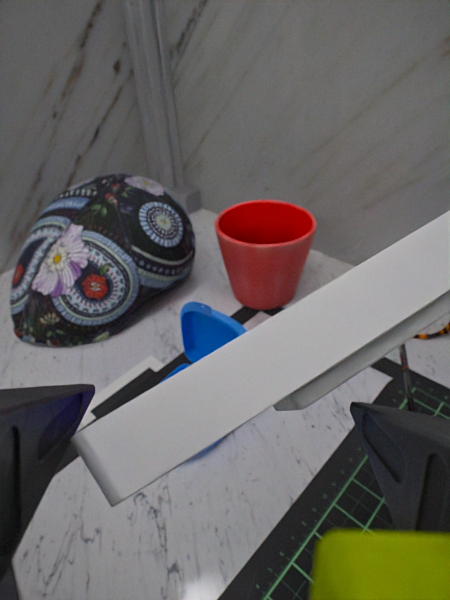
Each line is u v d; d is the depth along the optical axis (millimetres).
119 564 254
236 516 276
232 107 519
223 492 290
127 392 366
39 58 460
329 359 95
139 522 275
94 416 346
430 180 398
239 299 457
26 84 461
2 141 467
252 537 265
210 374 93
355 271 101
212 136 569
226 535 266
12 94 454
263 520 273
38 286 402
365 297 100
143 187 436
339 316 98
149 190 436
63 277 390
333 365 95
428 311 109
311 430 328
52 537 269
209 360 93
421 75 357
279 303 446
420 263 103
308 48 413
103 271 389
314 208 513
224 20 462
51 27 456
